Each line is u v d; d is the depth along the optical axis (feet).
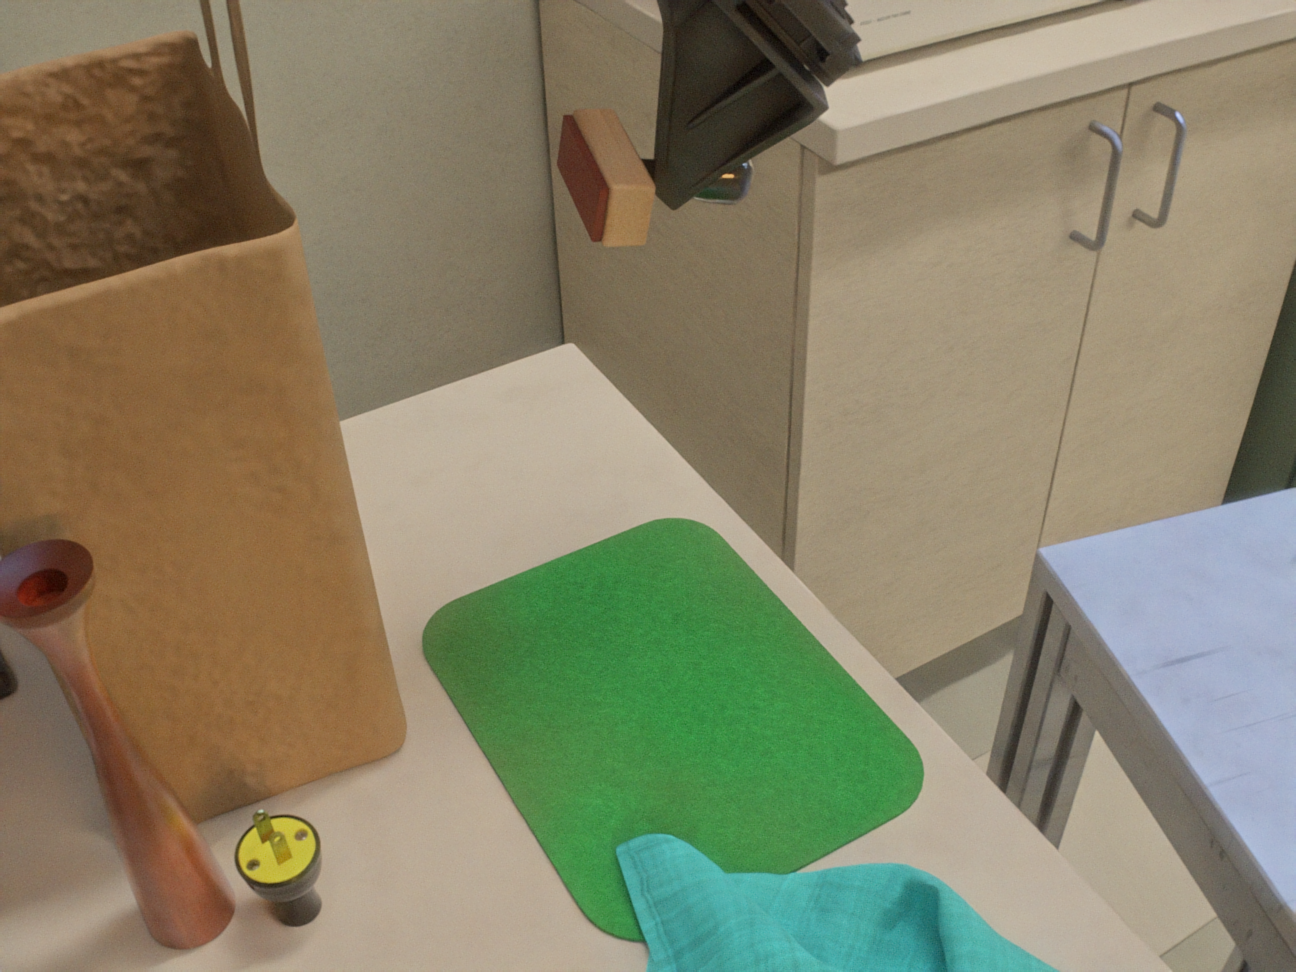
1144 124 3.870
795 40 1.578
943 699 5.205
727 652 2.048
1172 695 1.969
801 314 3.620
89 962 1.655
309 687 1.763
